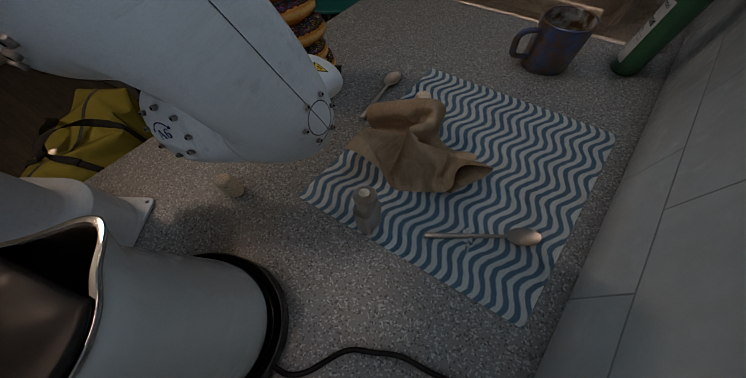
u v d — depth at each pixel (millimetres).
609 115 467
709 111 316
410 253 359
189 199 412
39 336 131
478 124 465
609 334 234
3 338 129
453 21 624
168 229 389
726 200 216
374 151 399
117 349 149
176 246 375
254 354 270
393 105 421
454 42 584
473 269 346
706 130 297
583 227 369
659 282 222
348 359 303
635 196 337
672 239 239
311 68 171
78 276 238
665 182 301
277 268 356
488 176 413
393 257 358
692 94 378
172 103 127
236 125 143
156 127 184
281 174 429
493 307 323
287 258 362
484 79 522
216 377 226
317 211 395
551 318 316
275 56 141
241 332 249
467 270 346
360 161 434
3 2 88
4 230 274
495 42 580
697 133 308
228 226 388
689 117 345
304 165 436
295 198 407
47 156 1172
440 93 505
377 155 404
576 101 486
